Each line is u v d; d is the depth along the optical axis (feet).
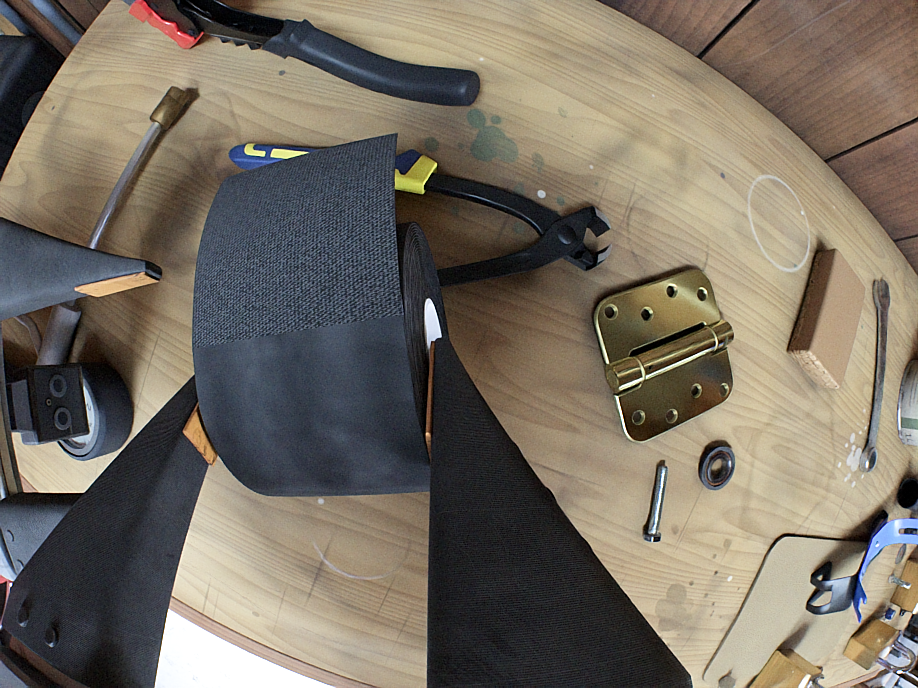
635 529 0.851
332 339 0.277
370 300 0.275
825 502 0.922
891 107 0.580
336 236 0.287
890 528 0.876
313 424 0.283
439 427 0.270
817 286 0.868
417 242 0.370
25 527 0.264
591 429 0.845
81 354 0.734
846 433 0.935
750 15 0.667
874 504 0.960
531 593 0.176
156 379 0.757
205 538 0.757
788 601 0.891
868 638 0.878
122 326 0.750
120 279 0.337
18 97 0.912
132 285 0.366
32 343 0.712
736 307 0.890
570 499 0.837
